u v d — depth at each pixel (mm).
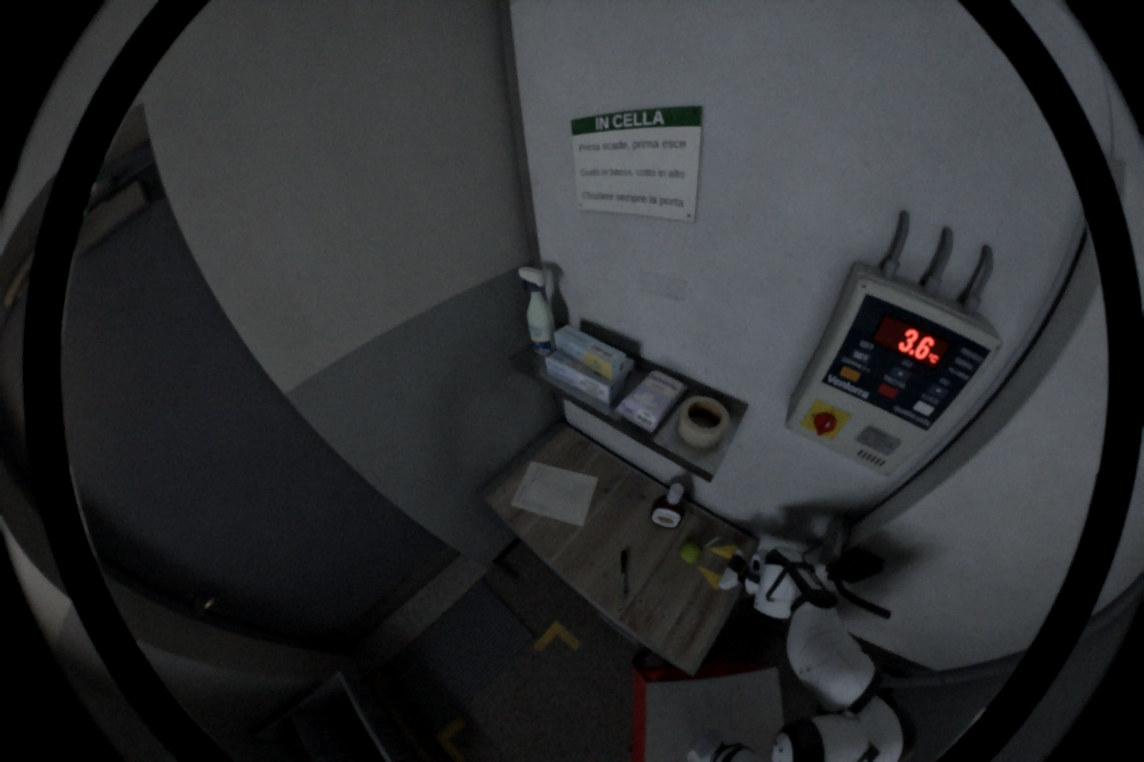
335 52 255
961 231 190
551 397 1263
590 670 1004
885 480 435
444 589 1316
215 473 429
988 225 155
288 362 440
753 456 685
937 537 303
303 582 707
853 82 194
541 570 1420
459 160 565
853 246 321
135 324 207
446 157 538
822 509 596
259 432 530
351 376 569
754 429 641
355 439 622
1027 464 145
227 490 462
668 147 426
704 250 503
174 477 322
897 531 374
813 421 420
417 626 1136
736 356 579
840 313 340
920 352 252
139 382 232
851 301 302
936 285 227
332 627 845
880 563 415
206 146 175
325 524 762
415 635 1096
